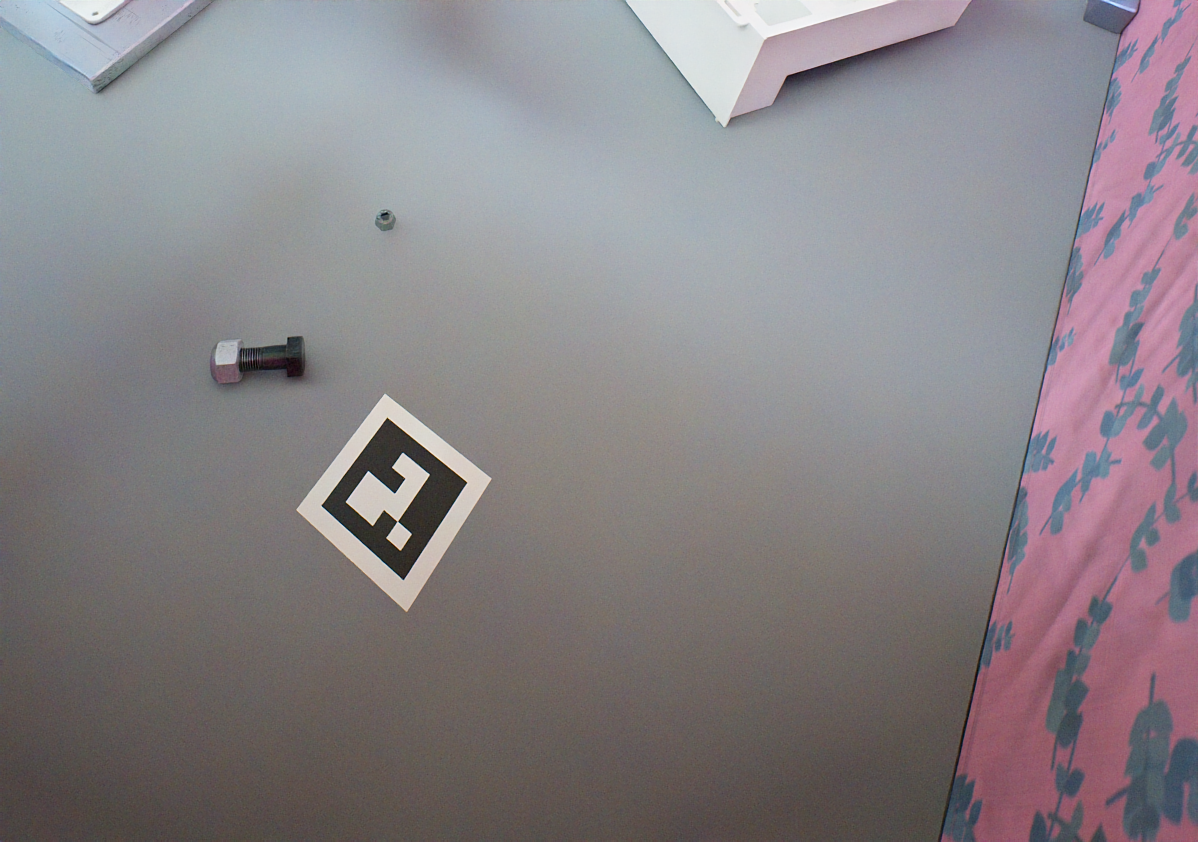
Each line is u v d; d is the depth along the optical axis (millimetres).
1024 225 583
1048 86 667
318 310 546
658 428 494
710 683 413
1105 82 669
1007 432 491
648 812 382
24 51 703
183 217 594
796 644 424
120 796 387
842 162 620
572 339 531
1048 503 431
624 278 559
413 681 415
